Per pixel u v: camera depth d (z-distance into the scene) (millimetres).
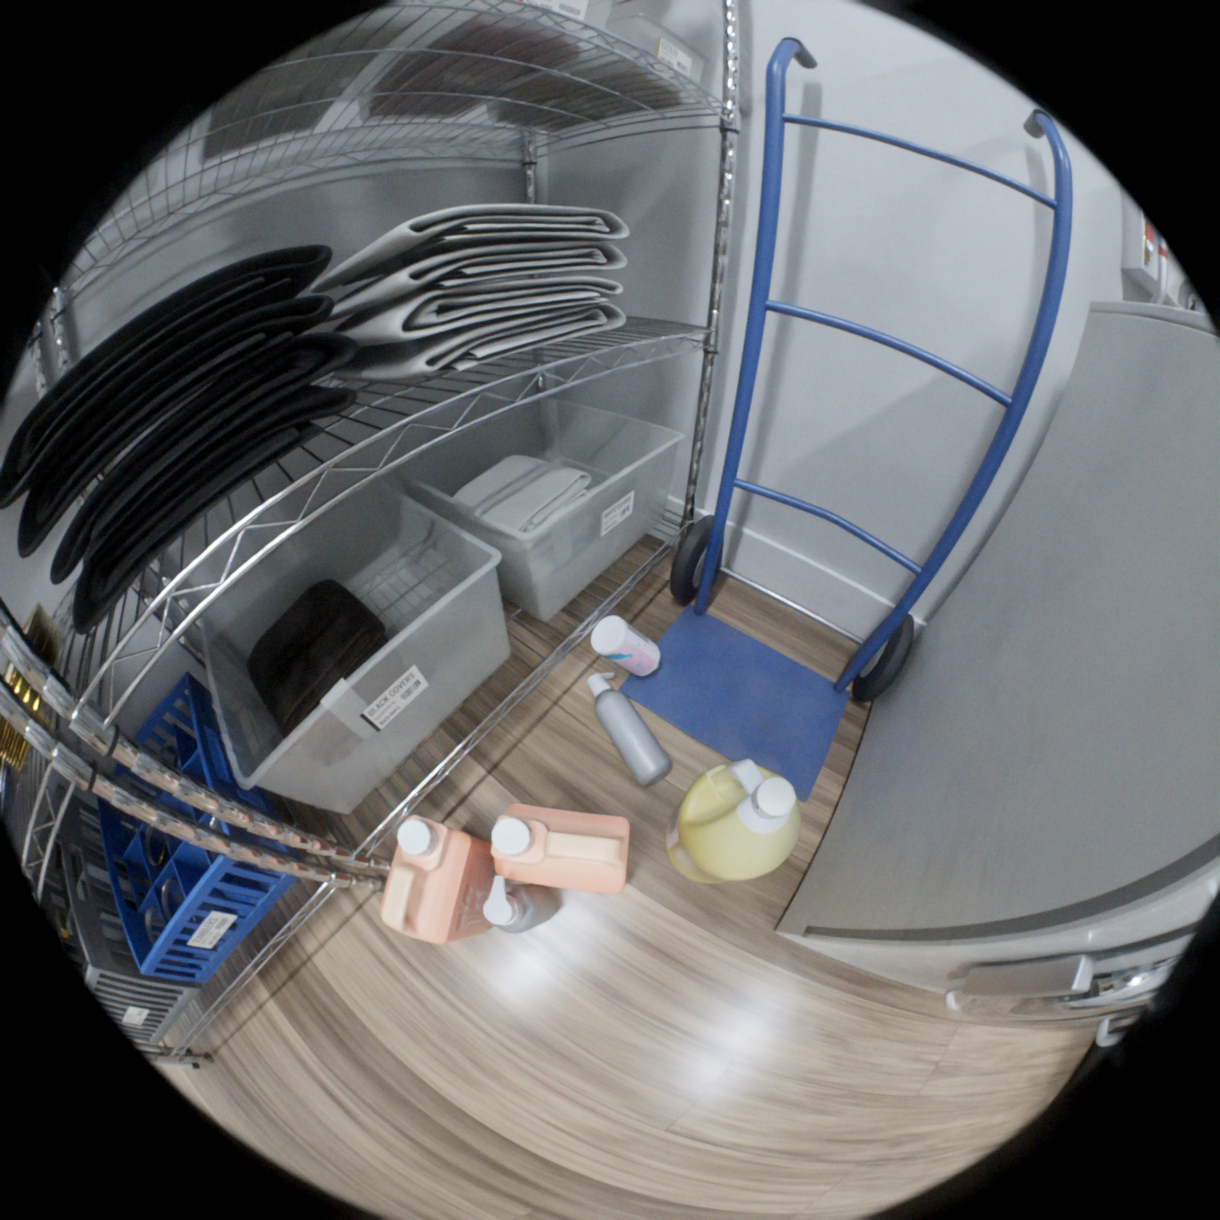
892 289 352
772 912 463
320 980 305
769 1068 268
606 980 398
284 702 355
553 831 361
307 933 360
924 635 572
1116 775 79
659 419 795
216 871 196
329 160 159
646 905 481
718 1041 318
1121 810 62
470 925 372
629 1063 296
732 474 574
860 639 685
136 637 278
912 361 412
